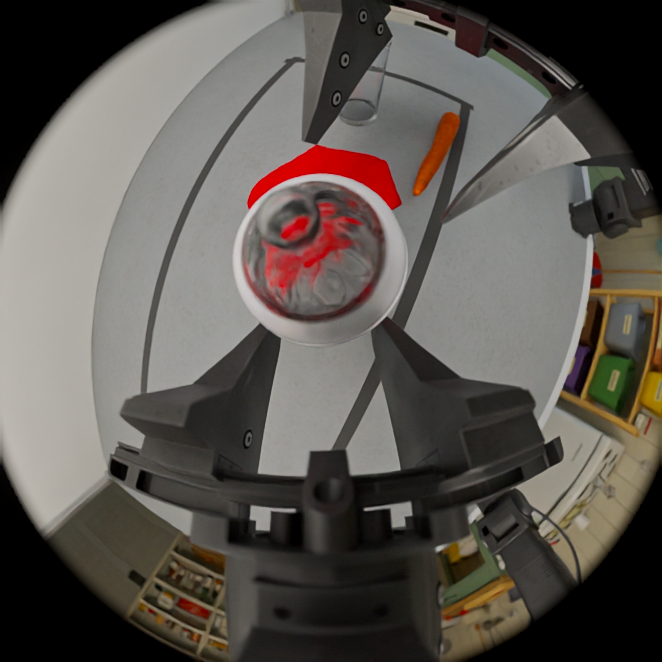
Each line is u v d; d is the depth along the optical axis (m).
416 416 0.070
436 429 0.057
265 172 0.223
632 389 0.406
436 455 0.055
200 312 0.250
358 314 0.070
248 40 0.163
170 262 0.243
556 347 0.234
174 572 0.897
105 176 0.168
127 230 0.238
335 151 0.204
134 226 0.237
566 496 0.378
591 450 0.385
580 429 0.491
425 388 0.063
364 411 0.257
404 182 0.218
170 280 0.246
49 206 0.092
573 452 0.476
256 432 0.084
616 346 0.518
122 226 0.238
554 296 0.224
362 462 0.268
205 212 0.232
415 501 0.053
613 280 0.659
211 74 0.186
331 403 0.258
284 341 0.250
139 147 0.195
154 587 0.602
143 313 0.255
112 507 1.041
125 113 0.119
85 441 0.255
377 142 0.211
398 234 0.067
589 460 0.372
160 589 0.600
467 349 0.242
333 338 0.076
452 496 0.050
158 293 0.249
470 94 0.179
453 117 0.172
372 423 0.259
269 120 0.210
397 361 0.083
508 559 0.108
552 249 0.214
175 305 0.251
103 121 0.094
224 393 0.060
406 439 0.079
